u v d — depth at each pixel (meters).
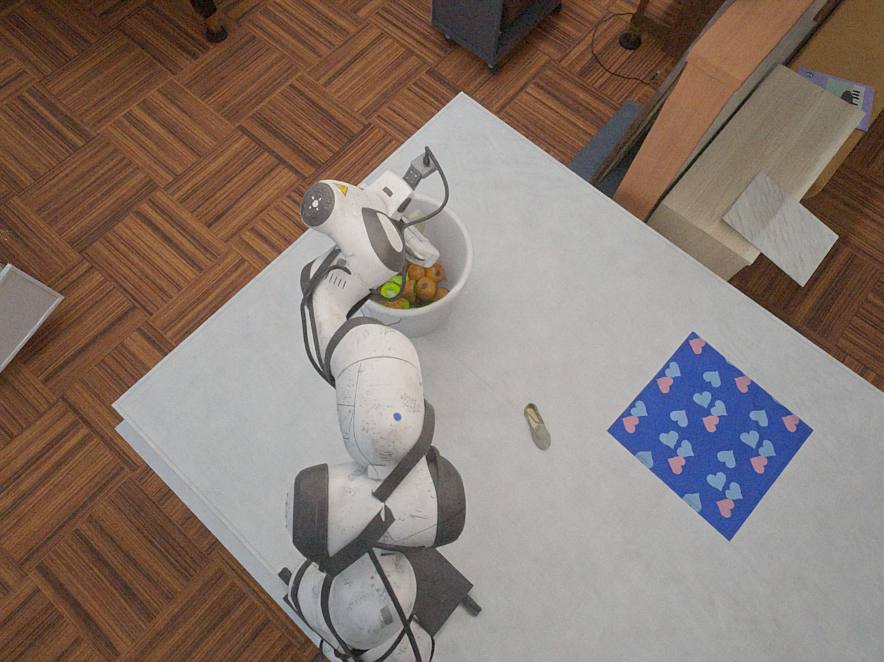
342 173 2.591
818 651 1.211
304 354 1.410
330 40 2.854
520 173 1.603
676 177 1.630
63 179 2.552
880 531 1.295
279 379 1.388
